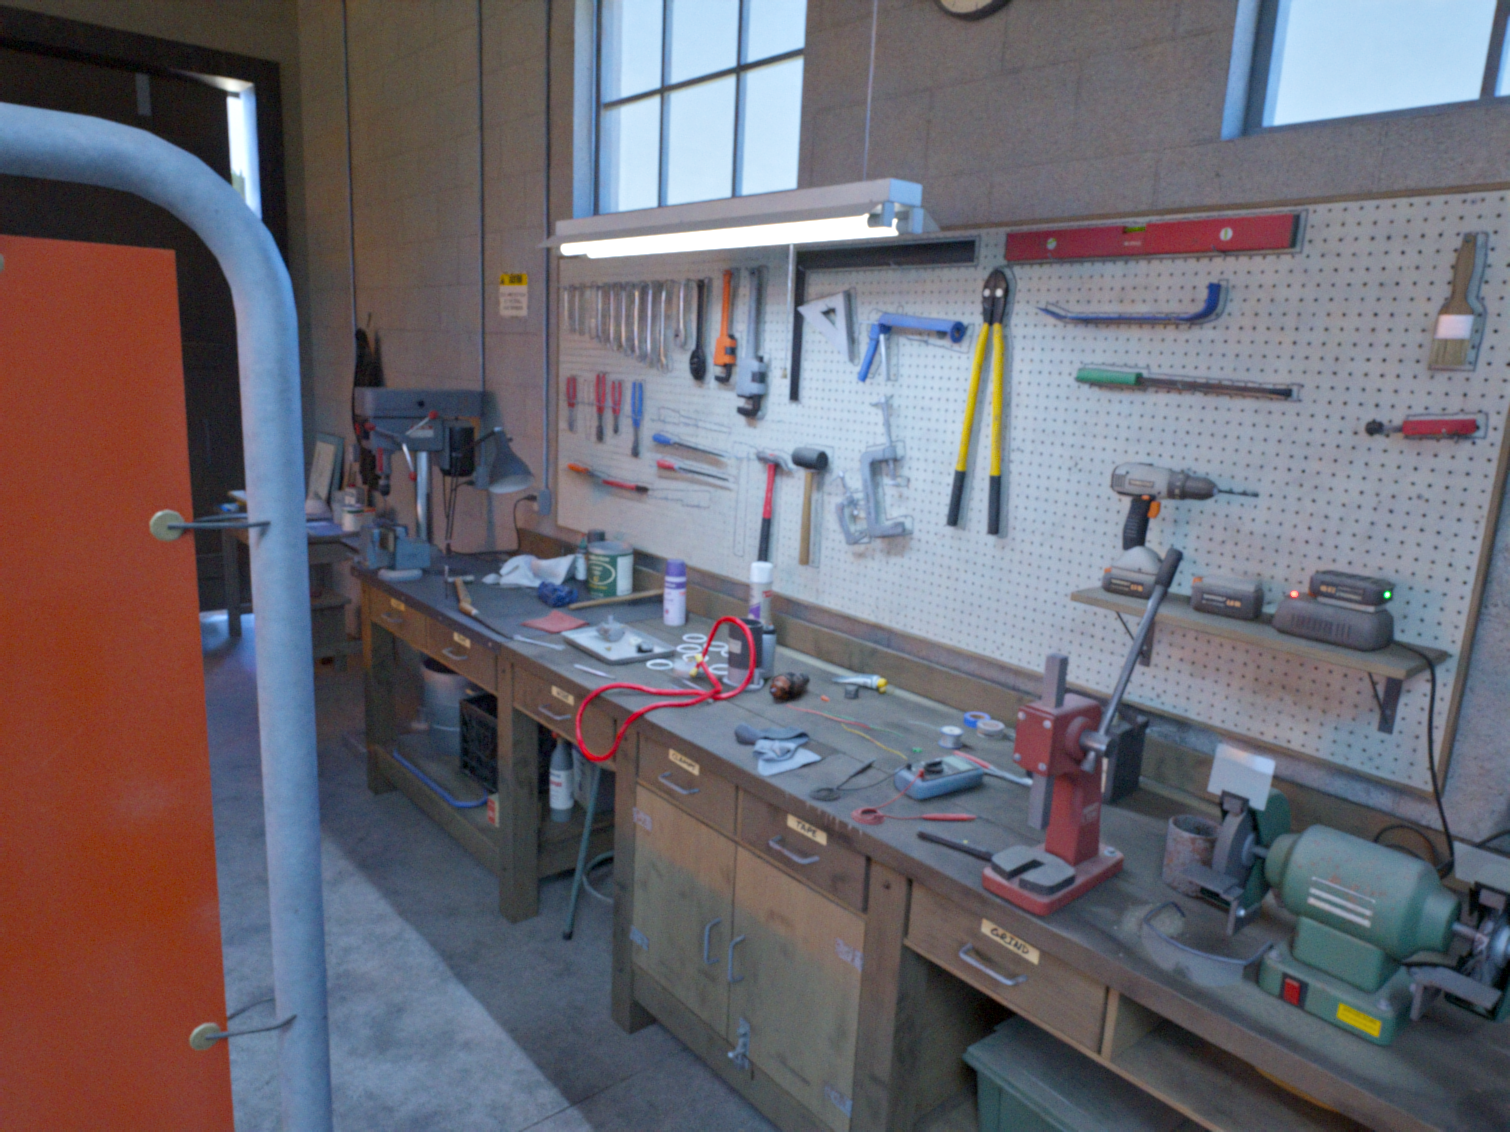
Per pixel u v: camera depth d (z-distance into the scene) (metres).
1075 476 2.226
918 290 2.505
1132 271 2.080
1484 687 1.708
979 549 2.443
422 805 3.587
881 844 1.814
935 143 2.454
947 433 2.481
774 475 2.953
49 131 0.380
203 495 6.106
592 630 3.003
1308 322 1.836
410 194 4.773
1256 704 1.975
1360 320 1.772
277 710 0.477
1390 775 1.807
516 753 2.995
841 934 1.968
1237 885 1.480
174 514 0.440
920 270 2.494
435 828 3.691
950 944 1.754
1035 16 2.217
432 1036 2.591
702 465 3.236
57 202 5.389
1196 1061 1.549
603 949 3.000
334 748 4.360
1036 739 1.572
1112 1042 1.533
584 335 3.691
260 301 0.438
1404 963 1.495
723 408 3.127
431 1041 2.572
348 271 5.474
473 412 4.283
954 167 2.419
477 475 4.419
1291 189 1.859
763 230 2.135
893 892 1.847
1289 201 1.836
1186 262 1.993
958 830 1.865
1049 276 2.226
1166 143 2.026
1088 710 1.613
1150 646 2.128
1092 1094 1.859
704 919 2.317
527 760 3.025
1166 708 2.118
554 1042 2.590
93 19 5.094
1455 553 1.698
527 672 2.856
